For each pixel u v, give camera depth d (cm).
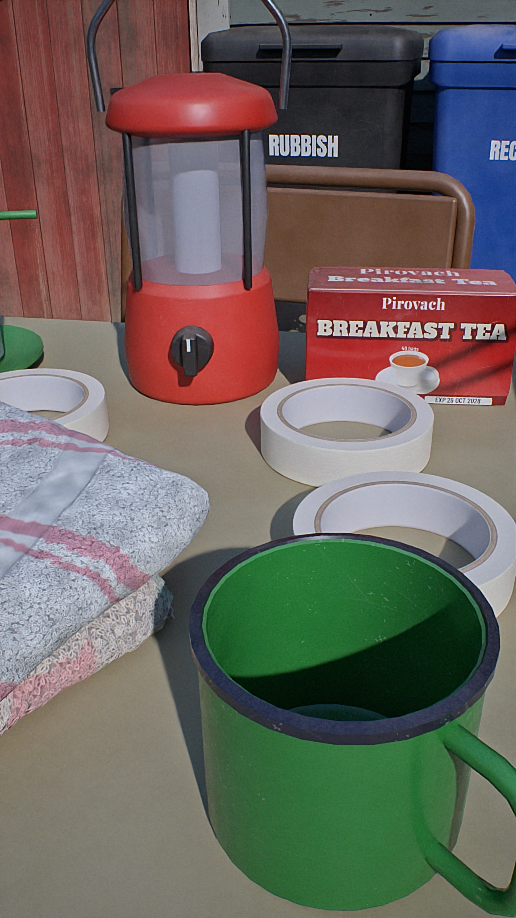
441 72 167.3
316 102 177.8
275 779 20.6
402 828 21.2
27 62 246.0
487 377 53.0
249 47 173.1
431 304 51.0
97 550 29.5
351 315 51.9
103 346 65.4
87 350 64.6
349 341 52.8
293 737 19.6
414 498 40.1
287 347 64.5
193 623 22.5
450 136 175.1
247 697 20.0
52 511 30.5
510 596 35.6
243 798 21.9
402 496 40.2
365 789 20.1
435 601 25.3
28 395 53.6
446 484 39.8
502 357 52.2
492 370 52.7
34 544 29.0
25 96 251.2
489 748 19.7
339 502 39.1
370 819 20.7
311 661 28.6
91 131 251.7
